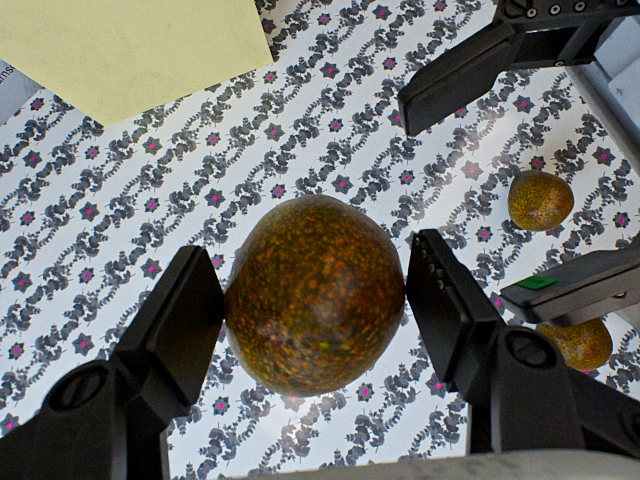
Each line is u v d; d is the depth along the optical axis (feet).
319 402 1.249
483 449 0.204
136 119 1.512
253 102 1.504
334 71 1.517
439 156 1.418
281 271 0.273
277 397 1.259
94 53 1.157
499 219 1.355
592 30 0.303
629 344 1.244
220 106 1.507
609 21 0.366
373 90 1.491
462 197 1.379
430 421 1.221
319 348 0.259
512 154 1.406
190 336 0.254
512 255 1.325
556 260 1.314
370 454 1.209
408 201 1.385
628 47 0.301
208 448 1.235
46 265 1.397
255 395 1.264
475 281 0.269
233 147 1.465
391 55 1.521
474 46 0.306
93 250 1.401
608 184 1.364
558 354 0.186
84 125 1.517
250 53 1.432
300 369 0.269
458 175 1.398
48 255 1.405
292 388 0.286
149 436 0.212
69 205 1.445
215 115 1.499
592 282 0.270
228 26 1.263
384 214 1.379
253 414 1.251
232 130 1.481
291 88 1.510
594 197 1.356
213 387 1.275
